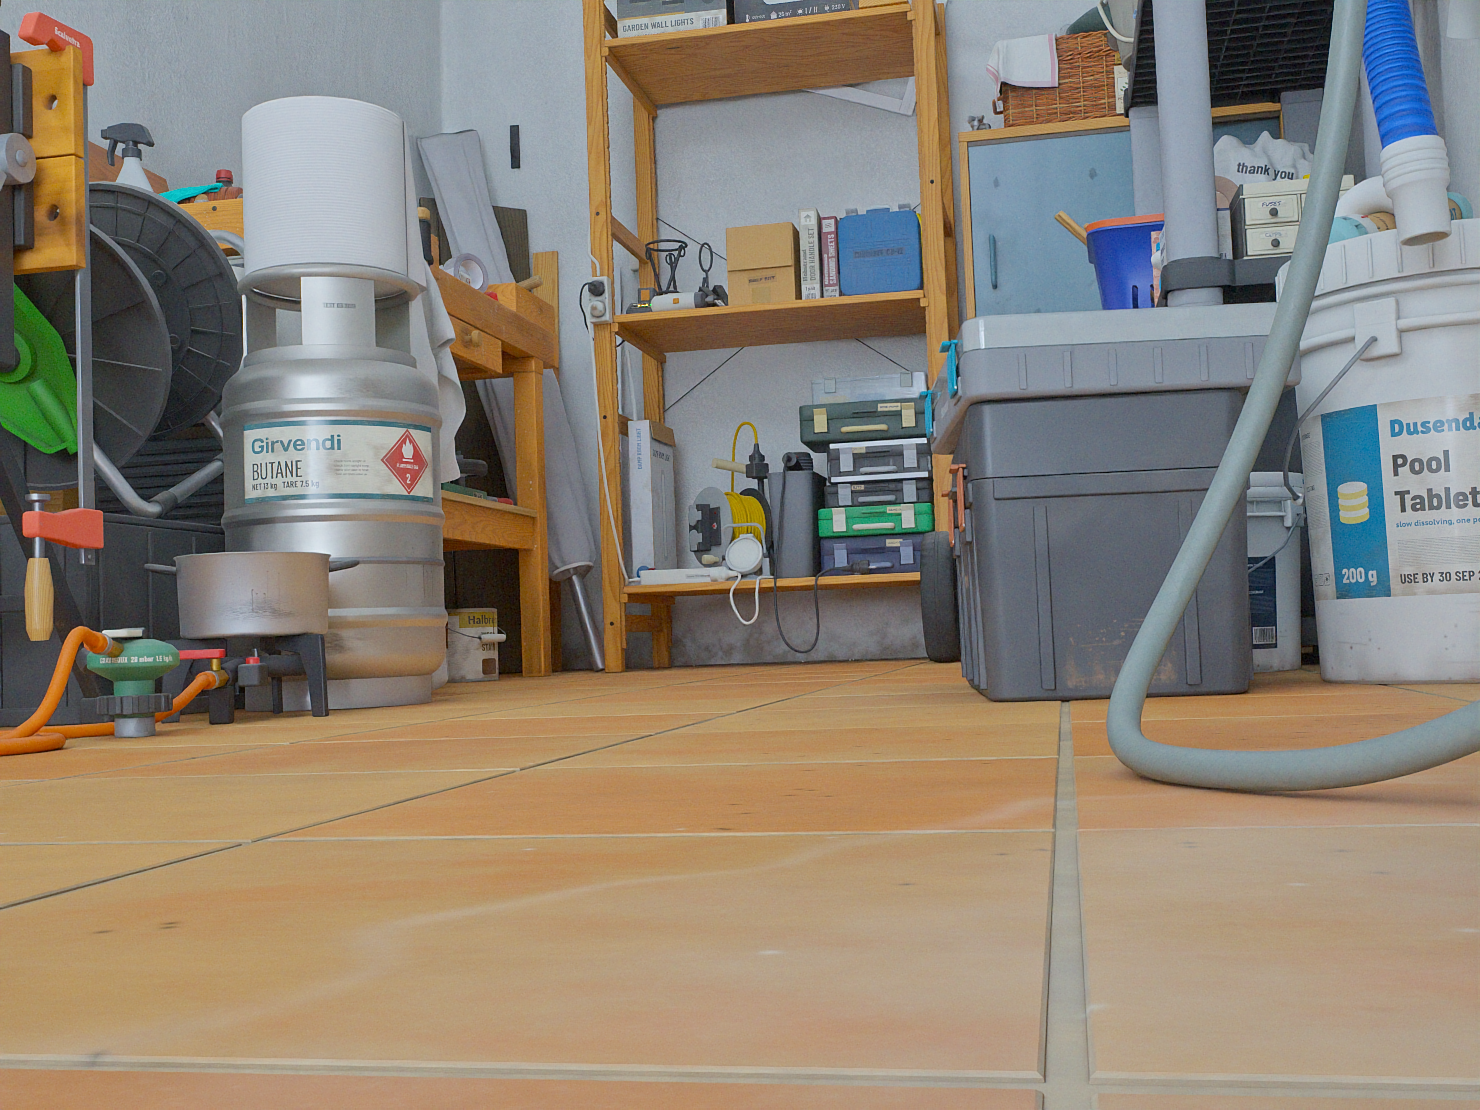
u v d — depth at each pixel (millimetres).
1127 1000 307
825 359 4369
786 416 4384
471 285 3574
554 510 4107
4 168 1698
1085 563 1542
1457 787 658
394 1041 298
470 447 4327
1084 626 1541
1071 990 326
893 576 3784
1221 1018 290
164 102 3163
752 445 4401
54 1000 346
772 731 1229
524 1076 277
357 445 2095
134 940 417
